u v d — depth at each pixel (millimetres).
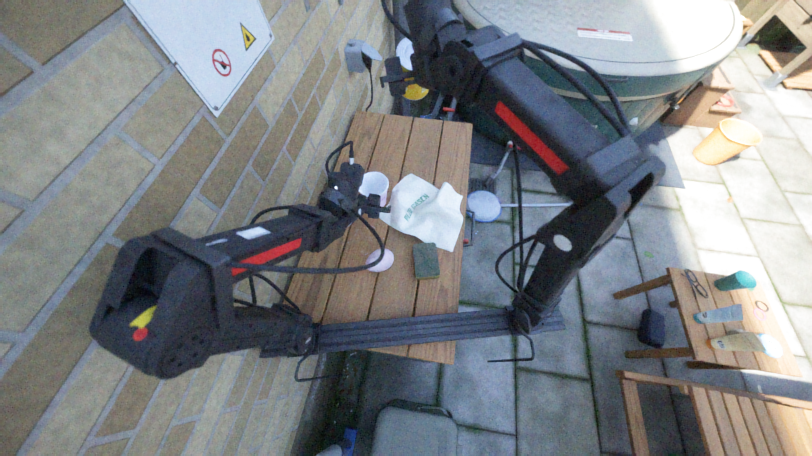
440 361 616
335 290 692
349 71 937
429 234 765
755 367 1042
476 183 1966
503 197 1917
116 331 242
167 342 237
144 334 240
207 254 253
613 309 1554
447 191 789
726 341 1018
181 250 255
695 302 1158
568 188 286
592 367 1412
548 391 1360
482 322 627
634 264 1684
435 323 626
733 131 1992
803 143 2183
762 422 981
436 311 668
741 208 1885
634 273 1656
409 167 885
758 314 1136
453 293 690
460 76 318
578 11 1635
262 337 401
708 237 1776
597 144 270
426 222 770
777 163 2081
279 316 434
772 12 2559
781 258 1709
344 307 672
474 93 323
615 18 1598
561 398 1347
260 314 402
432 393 1354
